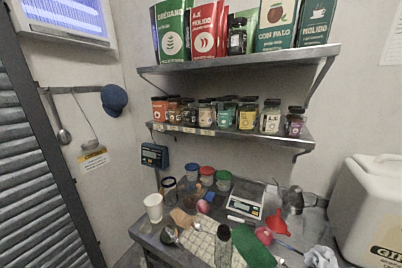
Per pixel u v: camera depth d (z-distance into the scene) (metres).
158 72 0.712
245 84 0.754
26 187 0.731
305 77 0.633
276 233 0.625
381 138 0.583
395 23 0.481
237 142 0.877
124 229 1.350
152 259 0.687
